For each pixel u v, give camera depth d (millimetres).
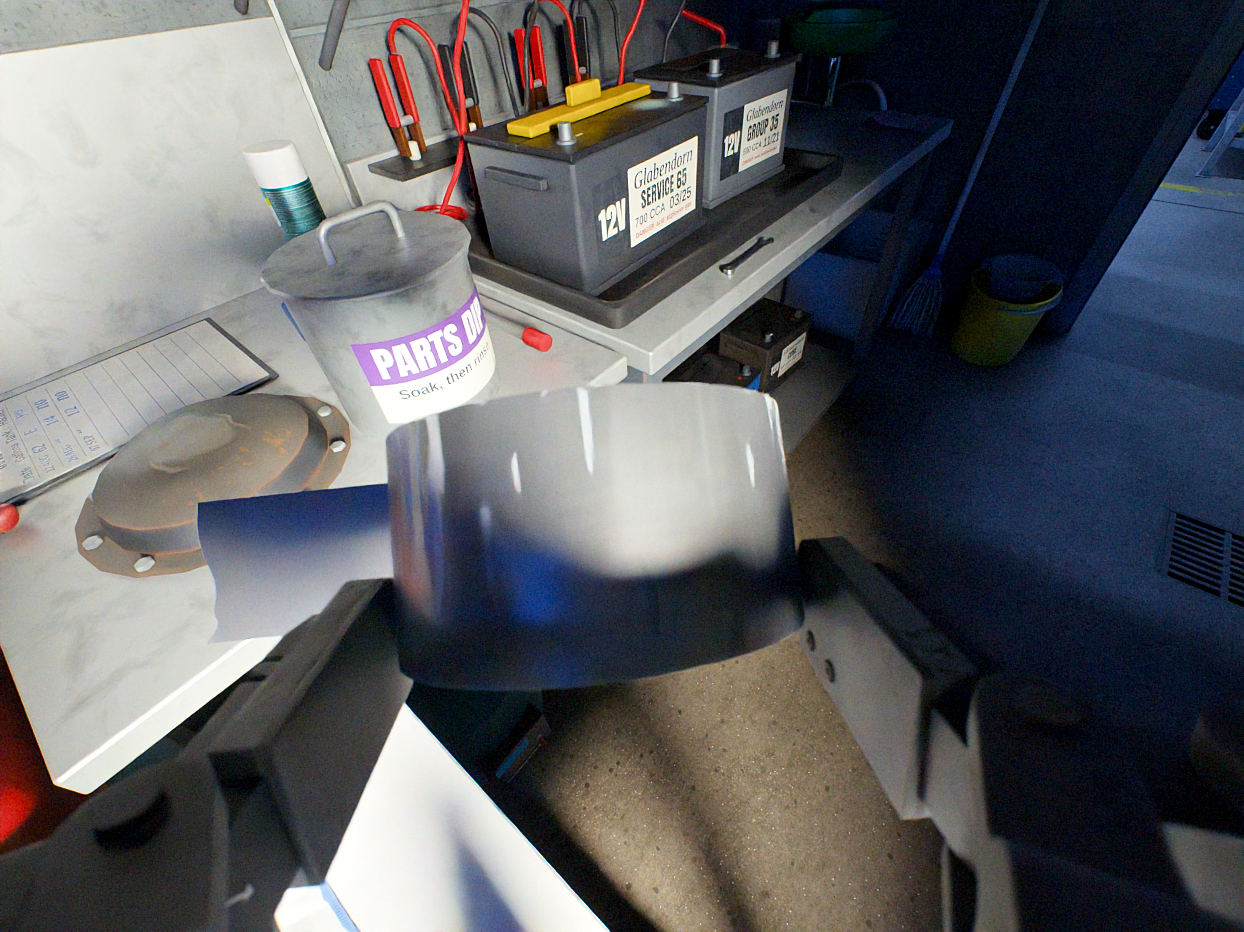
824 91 1516
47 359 661
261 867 55
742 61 892
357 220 532
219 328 721
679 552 67
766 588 73
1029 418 1770
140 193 662
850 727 79
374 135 863
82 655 397
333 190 828
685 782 1075
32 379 658
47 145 588
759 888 953
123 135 630
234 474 464
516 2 950
